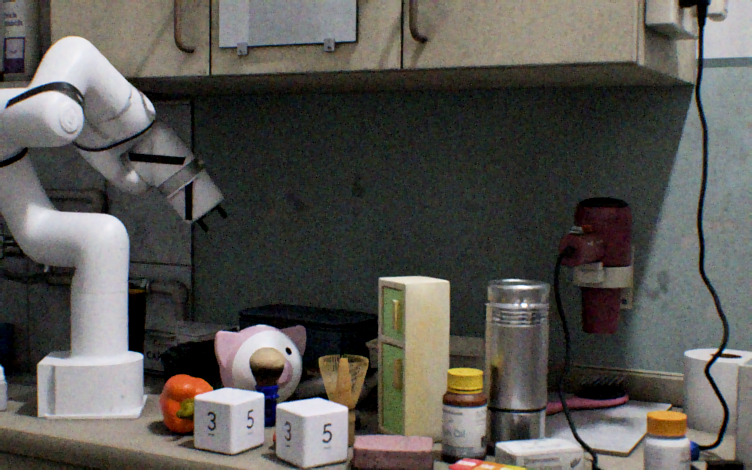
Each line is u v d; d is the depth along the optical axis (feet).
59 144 4.700
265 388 4.789
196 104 6.584
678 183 5.274
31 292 7.265
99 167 5.198
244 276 6.491
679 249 5.290
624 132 5.383
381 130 6.010
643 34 4.220
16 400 5.286
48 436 4.663
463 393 4.233
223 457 4.316
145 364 5.952
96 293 4.967
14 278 6.572
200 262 6.636
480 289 5.788
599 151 5.447
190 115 6.576
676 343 5.322
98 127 5.064
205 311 6.639
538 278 5.633
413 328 4.490
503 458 4.085
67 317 7.128
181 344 5.450
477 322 5.806
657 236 5.336
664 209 5.313
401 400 4.546
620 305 5.414
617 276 5.072
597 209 5.065
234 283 6.527
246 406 4.381
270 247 6.393
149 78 5.234
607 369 5.470
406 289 4.464
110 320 4.997
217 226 6.562
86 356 4.987
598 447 4.442
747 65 5.096
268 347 4.832
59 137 4.660
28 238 5.090
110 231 4.974
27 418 4.925
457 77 4.882
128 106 5.032
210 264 6.602
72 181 7.042
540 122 5.581
